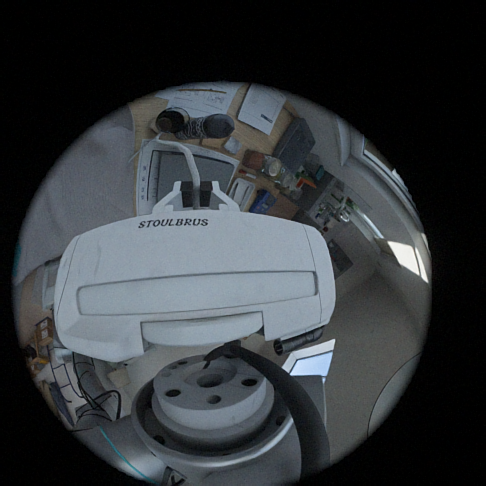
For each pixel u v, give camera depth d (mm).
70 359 222
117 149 103
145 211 355
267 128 203
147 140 135
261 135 245
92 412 72
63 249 181
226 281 55
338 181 593
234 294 54
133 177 219
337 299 3155
